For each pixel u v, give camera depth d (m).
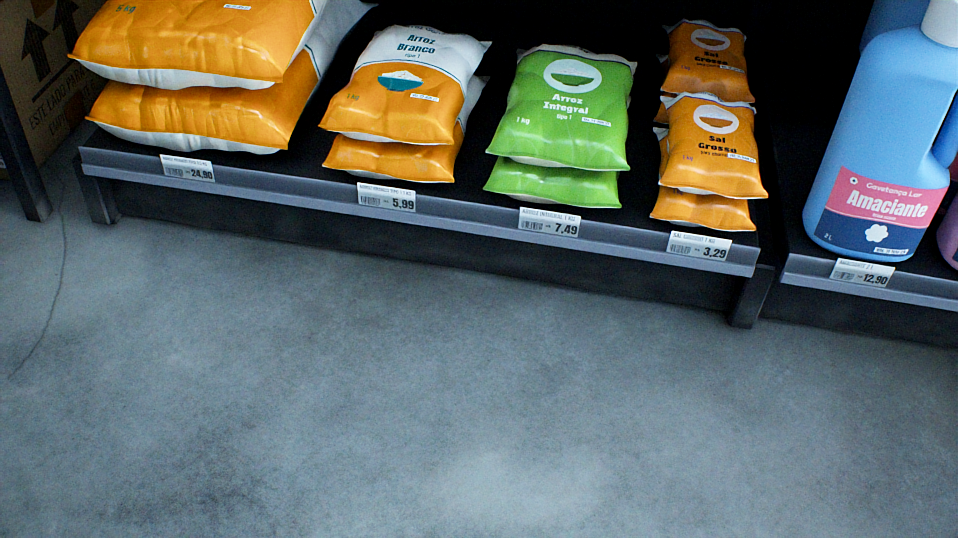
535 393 0.904
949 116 0.759
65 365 0.897
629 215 0.892
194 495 0.793
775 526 0.794
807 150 0.998
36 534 0.747
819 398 0.911
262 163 0.931
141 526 0.764
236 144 0.904
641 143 0.988
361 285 1.008
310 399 0.884
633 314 0.993
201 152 0.942
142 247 1.039
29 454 0.811
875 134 0.750
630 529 0.789
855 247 0.841
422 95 0.863
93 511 0.771
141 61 0.845
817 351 0.961
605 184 0.858
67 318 0.947
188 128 0.898
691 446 0.860
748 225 0.853
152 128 0.908
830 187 0.818
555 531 0.785
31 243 1.035
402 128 0.849
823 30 1.131
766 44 1.166
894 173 0.769
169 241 1.049
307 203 0.927
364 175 0.904
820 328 0.988
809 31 1.137
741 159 0.828
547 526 0.789
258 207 1.007
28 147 1.000
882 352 0.963
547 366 0.931
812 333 0.981
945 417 0.894
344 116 0.852
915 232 0.817
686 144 0.846
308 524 0.779
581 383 0.916
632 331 0.973
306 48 0.967
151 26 0.831
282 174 0.913
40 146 1.136
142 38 0.827
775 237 1.104
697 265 0.884
